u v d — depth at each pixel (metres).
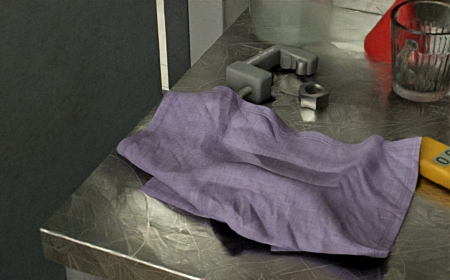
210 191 0.810
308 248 0.762
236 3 1.238
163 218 0.811
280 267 0.756
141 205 0.827
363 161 0.848
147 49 1.292
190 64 1.333
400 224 0.797
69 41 1.091
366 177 0.841
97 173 0.868
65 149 1.143
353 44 1.069
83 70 1.138
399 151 0.863
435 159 0.843
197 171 0.820
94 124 1.198
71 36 1.093
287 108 0.957
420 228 0.794
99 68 1.175
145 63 1.296
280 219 0.782
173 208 0.822
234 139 0.902
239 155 0.885
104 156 1.246
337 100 0.968
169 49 1.331
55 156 1.124
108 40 1.180
